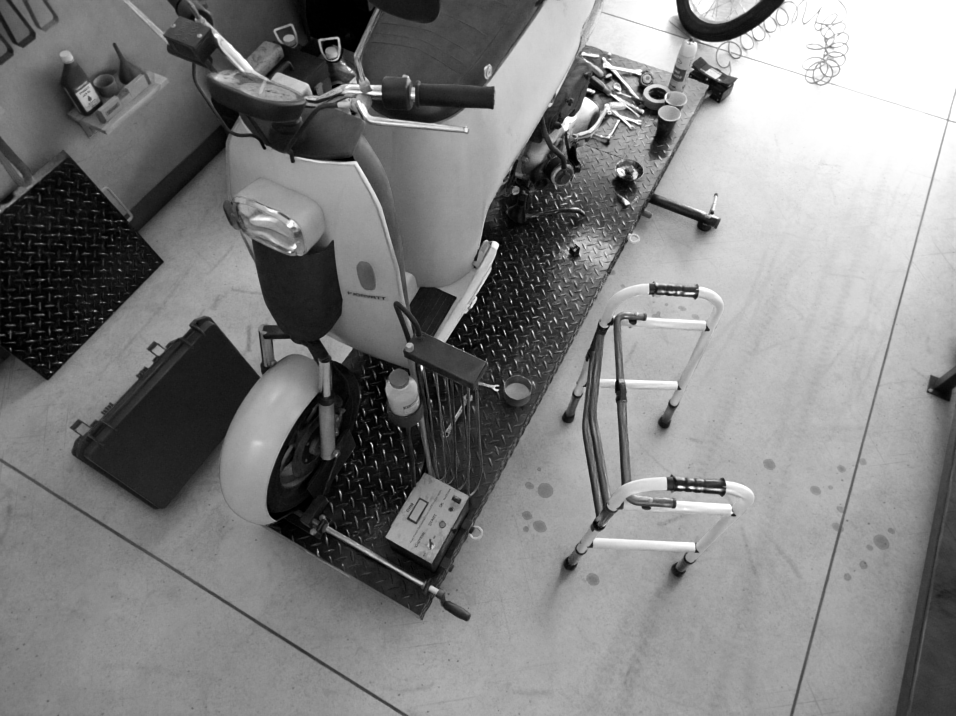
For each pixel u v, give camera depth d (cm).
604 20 332.8
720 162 283.3
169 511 206.7
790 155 285.5
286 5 285.1
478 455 196.2
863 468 214.5
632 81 281.1
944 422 222.7
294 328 144.9
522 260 232.9
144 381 179.6
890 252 259.0
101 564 198.6
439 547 169.9
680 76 268.1
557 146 208.9
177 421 189.7
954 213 269.2
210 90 104.7
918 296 248.6
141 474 184.8
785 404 225.9
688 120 269.1
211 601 193.4
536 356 213.4
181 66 249.1
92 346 236.6
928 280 252.3
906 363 234.1
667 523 205.3
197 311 244.3
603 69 285.0
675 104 266.6
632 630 189.8
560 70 170.2
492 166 163.6
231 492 155.0
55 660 185.5
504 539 202.7
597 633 189.3
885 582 196.7
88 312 235.6
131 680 183.0
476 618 191.3
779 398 227.0
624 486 137.0
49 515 206.0
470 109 150.7
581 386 200.0
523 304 223.6
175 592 194.7
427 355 122.1
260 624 190.6
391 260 131.2
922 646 169.5
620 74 283.1
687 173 280.1
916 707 162.6
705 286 250.6
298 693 181.5
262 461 150.9
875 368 233.0
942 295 248.8
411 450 156.2
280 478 172.3
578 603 193.4
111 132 234.0
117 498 208.8
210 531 203.6
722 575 197.5
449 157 155.5
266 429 150.2
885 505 208.4
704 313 244.5
